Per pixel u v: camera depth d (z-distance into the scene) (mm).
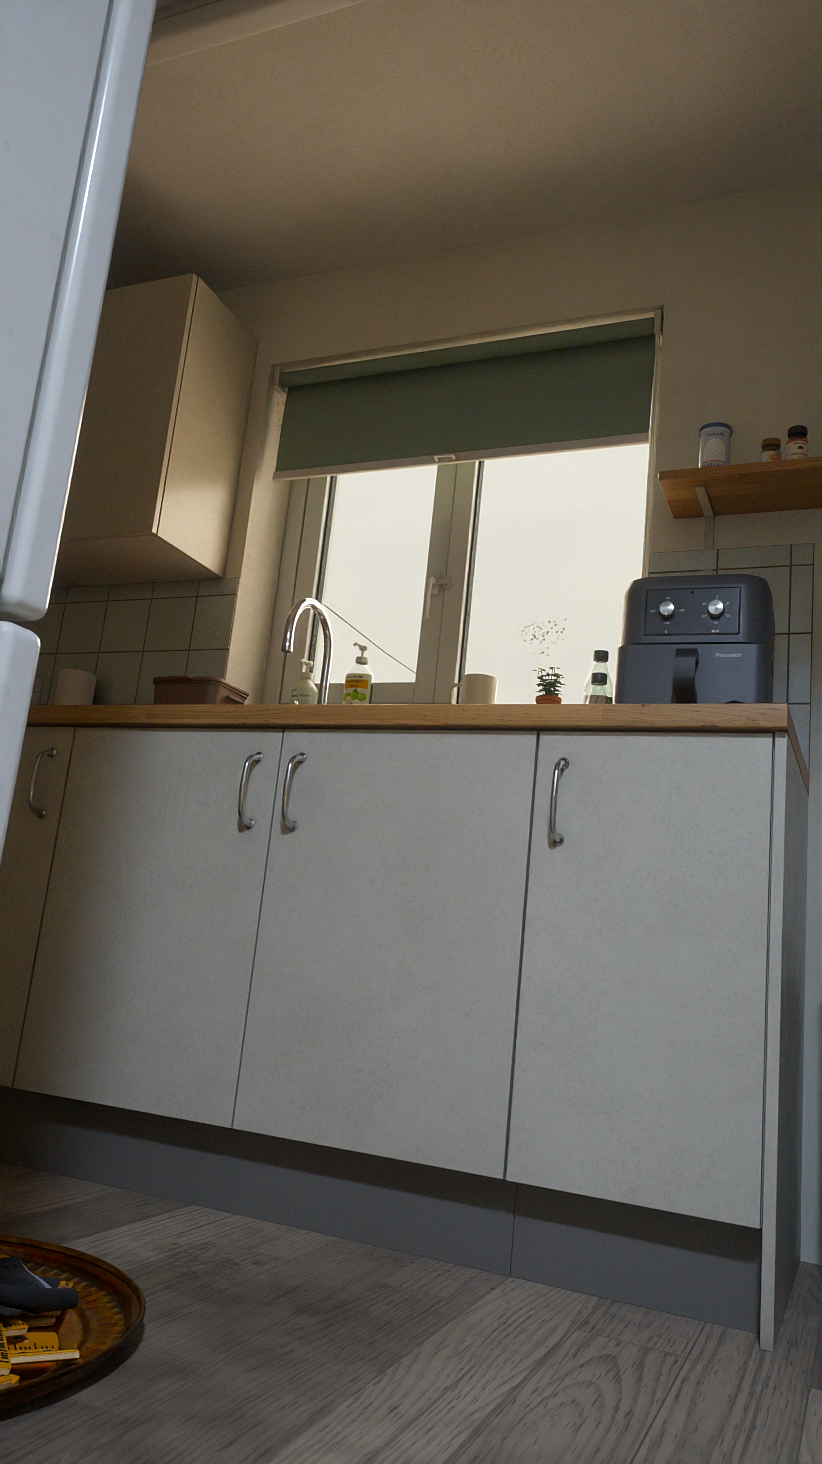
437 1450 1055
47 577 912
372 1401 1153
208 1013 1907
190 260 2992
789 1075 1701
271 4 2080
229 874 1959
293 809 1938
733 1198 1506
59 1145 2043
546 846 1734
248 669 2880
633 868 1670
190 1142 1935
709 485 2218
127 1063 1948
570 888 1702
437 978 1754
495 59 2229
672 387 2477
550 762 1766
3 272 865
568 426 2617
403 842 1836
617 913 1664
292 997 1849
